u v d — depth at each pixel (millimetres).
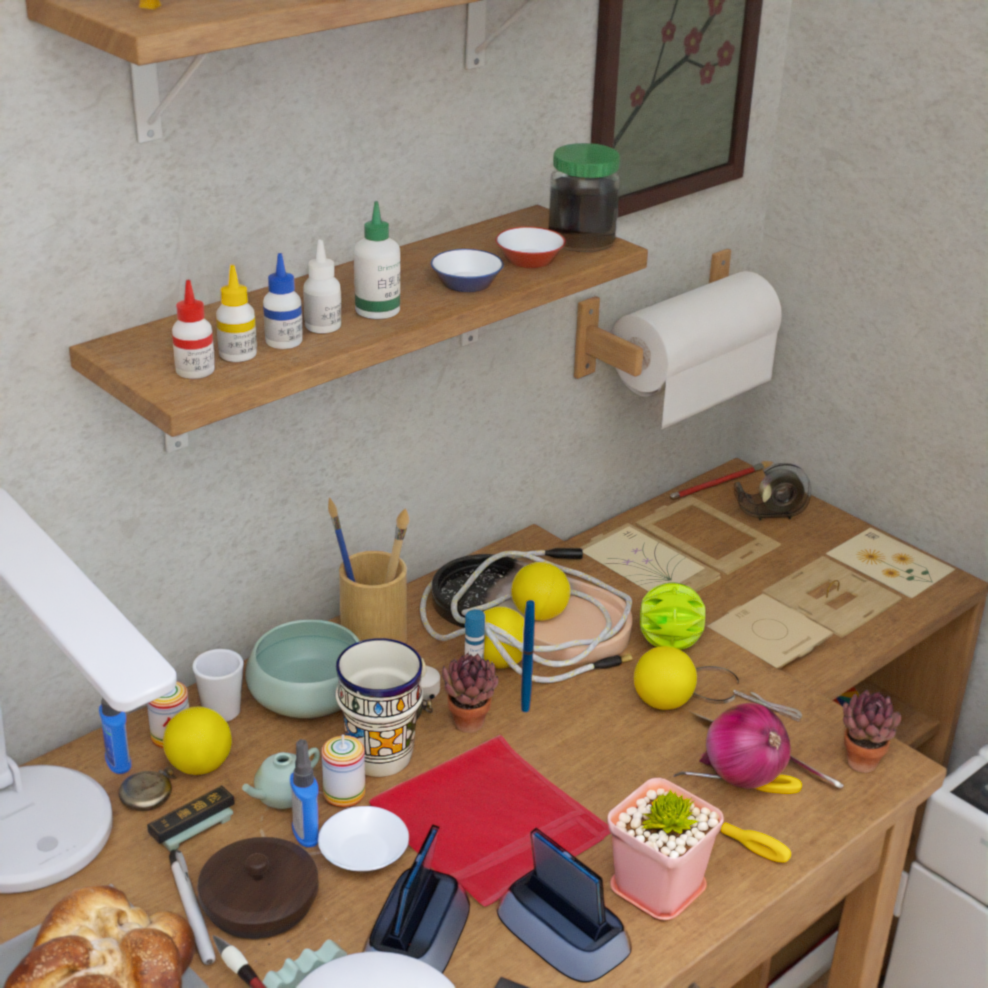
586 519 2028
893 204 1875
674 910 1363
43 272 1337
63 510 1451
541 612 1695
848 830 1465
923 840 1833
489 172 1654
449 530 1847
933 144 1807
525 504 1927
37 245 1322
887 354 1956
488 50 1584
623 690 1638
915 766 1546
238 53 1382
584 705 1614
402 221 1597
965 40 1733
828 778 1511
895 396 1968
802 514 2050
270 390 1340
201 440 1531
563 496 1974
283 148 1458
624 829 1348
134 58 1129
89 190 1335
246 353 1360
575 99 1700
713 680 1657
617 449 2013
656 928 1352
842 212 1936
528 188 1705
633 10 1694
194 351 1318
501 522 1909
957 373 1887
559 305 1820
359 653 1507
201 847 1422
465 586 1768
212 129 1396
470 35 1553
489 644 1630
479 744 1556
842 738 1580
